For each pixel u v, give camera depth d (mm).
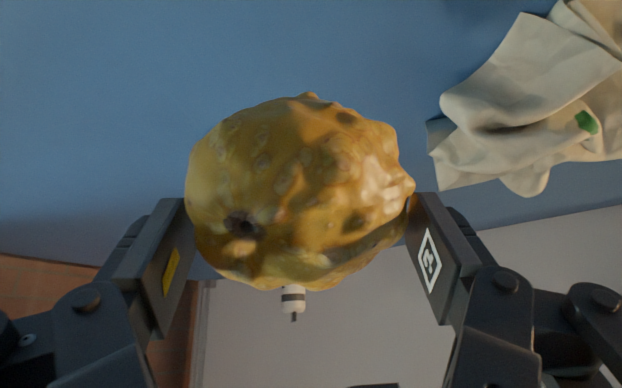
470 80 306
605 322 69
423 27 279
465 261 84
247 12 259
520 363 55
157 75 314
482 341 59
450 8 264
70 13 253
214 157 84
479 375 54
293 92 343
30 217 611
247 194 82
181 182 513
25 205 562
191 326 1246
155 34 273
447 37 290
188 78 319
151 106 353
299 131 84
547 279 722
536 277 733
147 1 247
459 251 87
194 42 282
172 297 96
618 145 313
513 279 76
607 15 266
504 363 55
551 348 75
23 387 68
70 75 309
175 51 290
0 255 839
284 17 265
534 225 764
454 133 326
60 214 605
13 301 840
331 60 307
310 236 87
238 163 81
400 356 828
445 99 297
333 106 97
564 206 691
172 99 344
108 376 52
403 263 893
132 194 543
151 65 302
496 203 657
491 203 656
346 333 916
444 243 90
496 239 796
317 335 959
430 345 801
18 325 71
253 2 252
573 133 273
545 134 275
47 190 516
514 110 279
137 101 345
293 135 83
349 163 84
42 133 386
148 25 266
